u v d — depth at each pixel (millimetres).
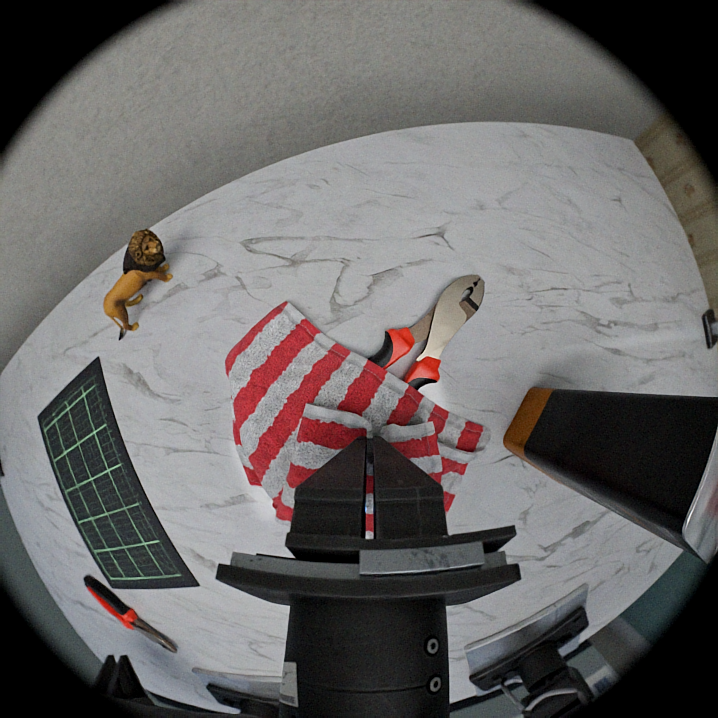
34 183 123
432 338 224
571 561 224
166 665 243
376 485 101
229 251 249
